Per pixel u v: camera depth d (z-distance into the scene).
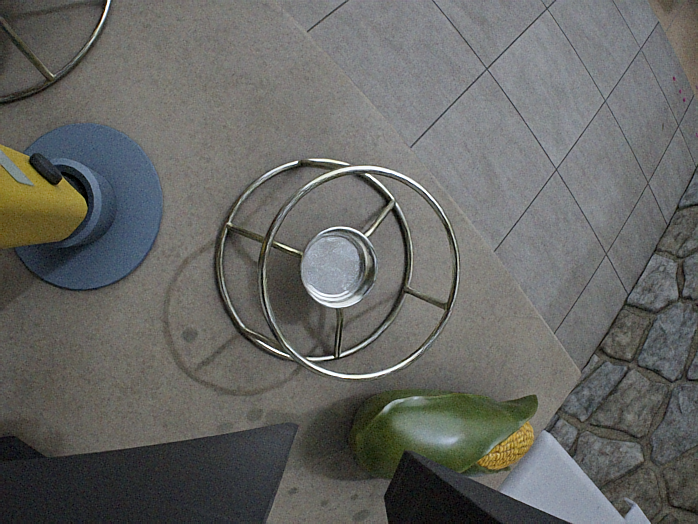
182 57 0.215
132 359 0.224
